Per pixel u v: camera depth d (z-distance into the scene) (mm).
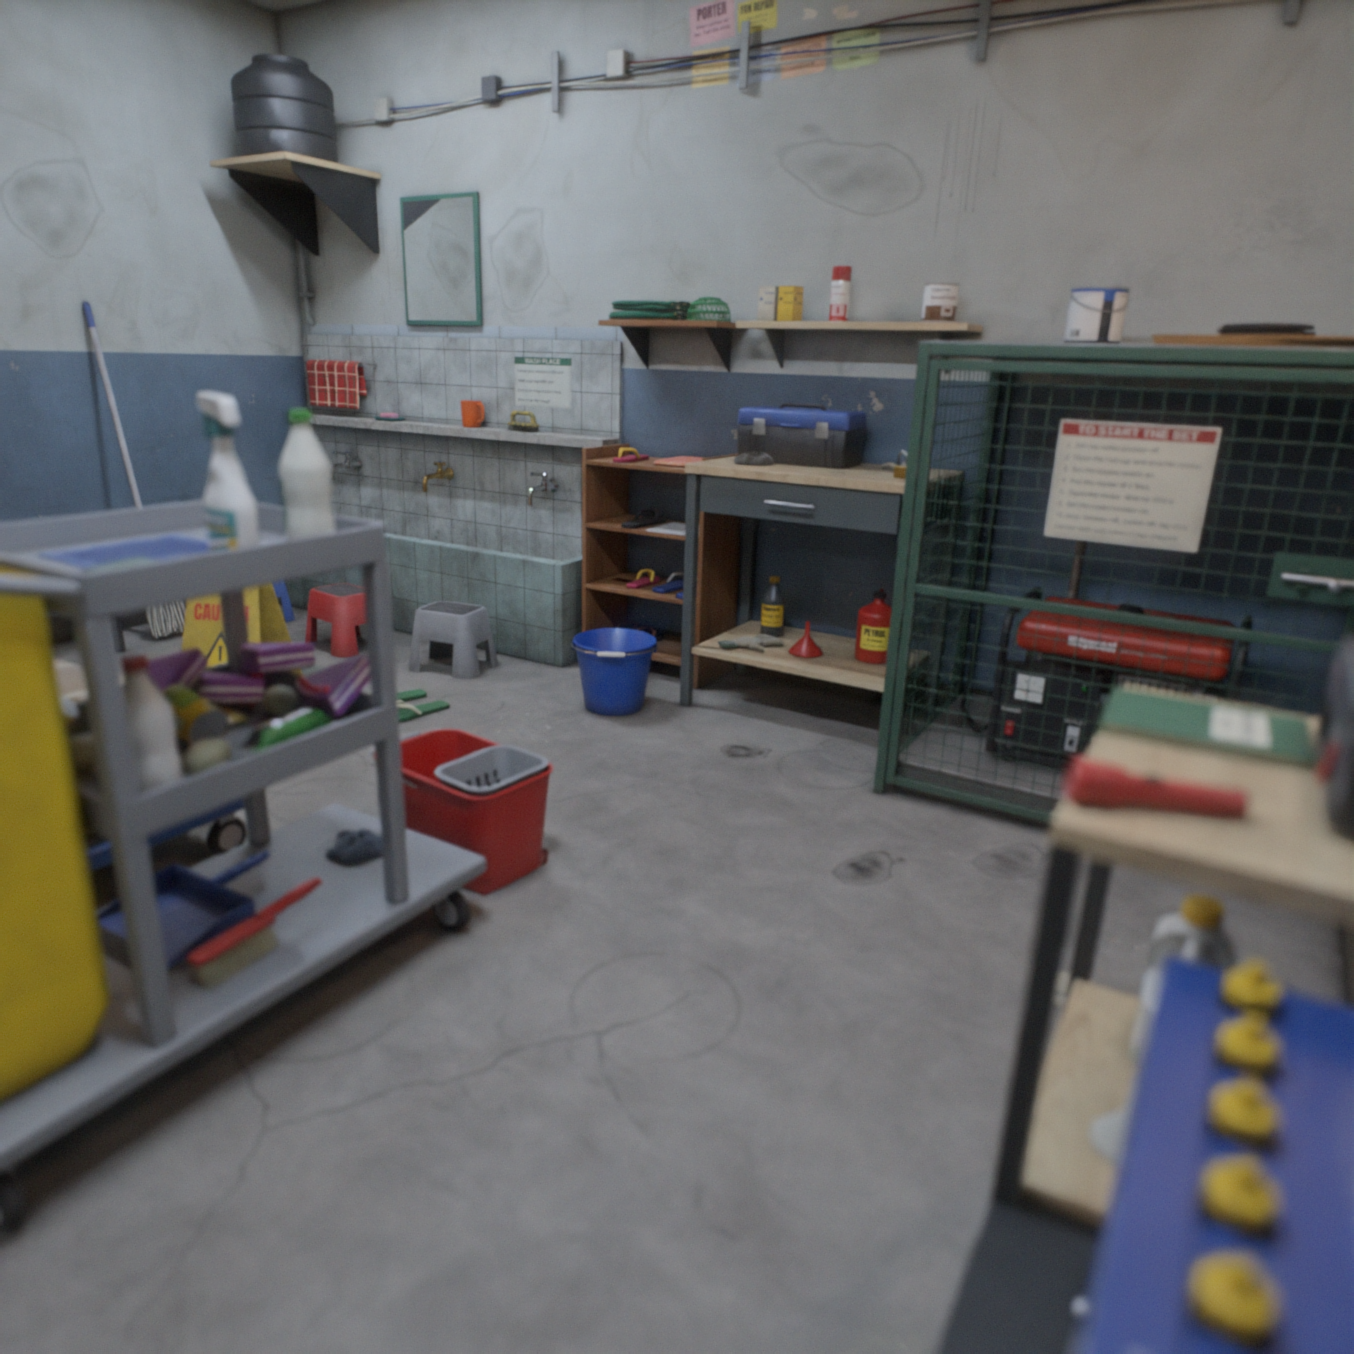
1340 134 2554
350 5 4096
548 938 2087
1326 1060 755
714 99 3392
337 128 4300
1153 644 2555
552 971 1976
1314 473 2769
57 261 3749
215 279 4305
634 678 3342
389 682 1768
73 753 1554
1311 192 2614
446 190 4080
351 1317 1258
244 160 3953
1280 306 2712
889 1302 1300
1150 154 2779
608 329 3845
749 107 3337
